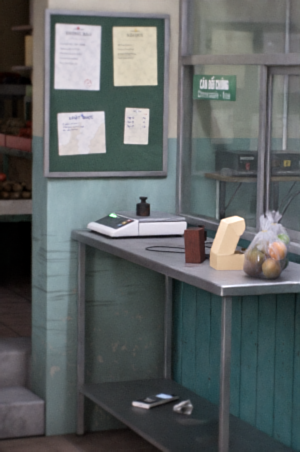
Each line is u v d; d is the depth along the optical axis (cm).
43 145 526.3
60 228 533.9
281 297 466.0
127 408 503.0
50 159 527.3
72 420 545.6
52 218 532.0
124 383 543.8
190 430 473.5
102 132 535.2
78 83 528.6
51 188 530.4
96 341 546.1
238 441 460.5
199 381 536.2
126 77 536.8
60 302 537.5
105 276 544.5
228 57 501.4
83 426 540.9
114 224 514.7
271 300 473.4
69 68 526.3
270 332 474.8
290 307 459.8
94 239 507.1
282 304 465.4
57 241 534.0
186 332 547.4
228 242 430.0
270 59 468.6
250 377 491.4
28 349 569.3
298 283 409.3
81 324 535.3
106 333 547.6
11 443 529.5
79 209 536.4
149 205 519.3
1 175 764.4
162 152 547.3
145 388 535.9
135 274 550.0
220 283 402.8
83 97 530.2
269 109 476.8
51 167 527.9
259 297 482.4
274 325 470.8
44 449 522.0
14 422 535.3
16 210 701.6
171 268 435.0
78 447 525.9
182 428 476.0
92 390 530.6
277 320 469.4
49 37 520.8
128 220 511.5
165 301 551.3
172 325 559.9
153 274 553.5
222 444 407.1
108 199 541.2
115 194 542.2
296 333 456.1
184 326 549.2
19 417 536.0
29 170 769.3
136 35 536.6
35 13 538.4
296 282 409.2
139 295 551.9
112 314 547.7
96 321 545.1
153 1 539.5
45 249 534.8
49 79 522.8
